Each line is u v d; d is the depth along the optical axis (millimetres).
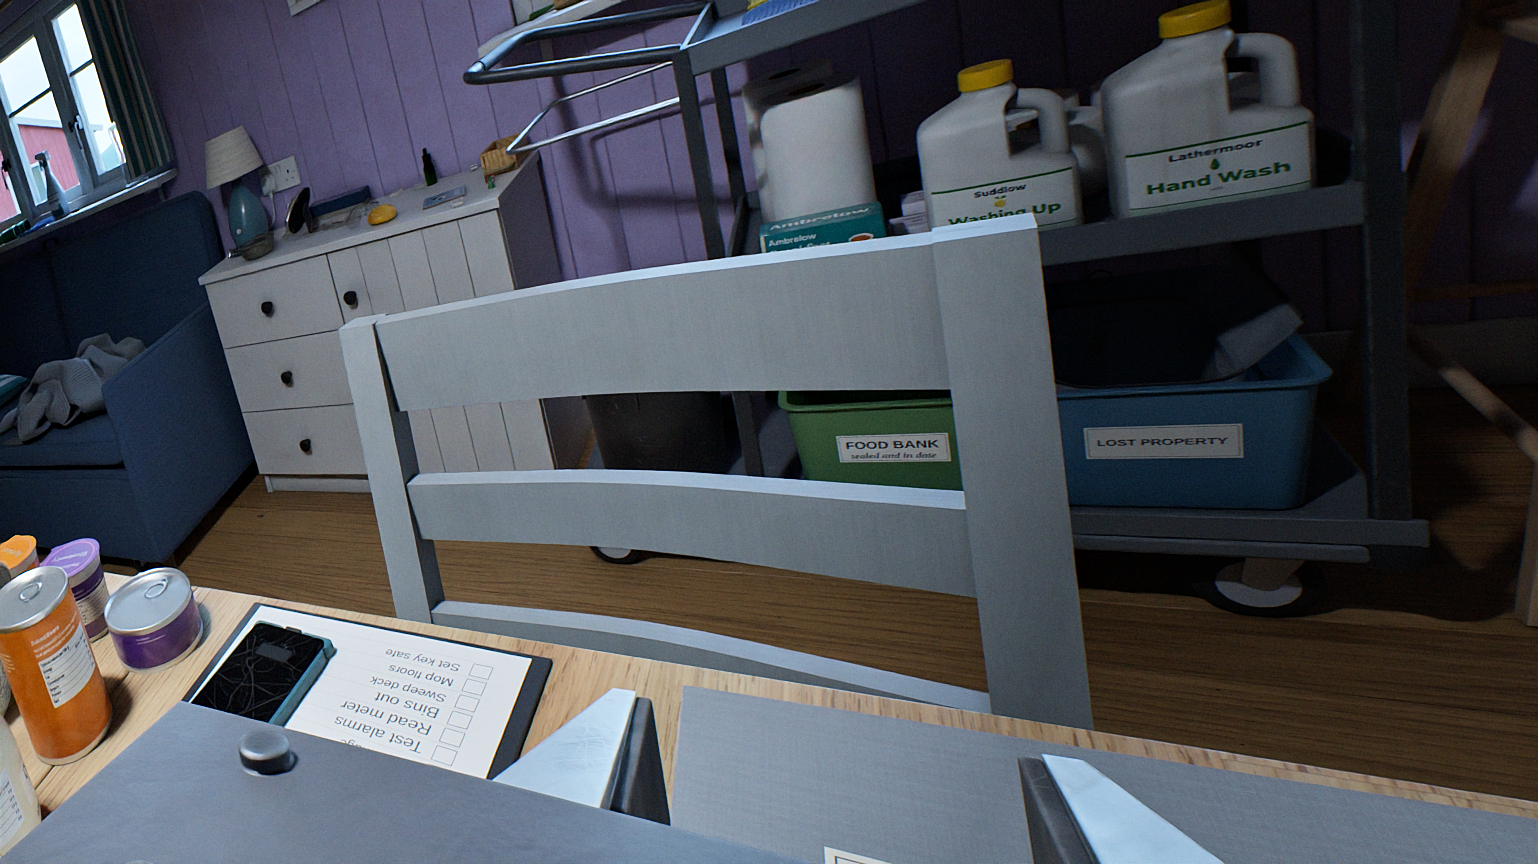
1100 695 993
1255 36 866
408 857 65
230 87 2488
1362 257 825
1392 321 821
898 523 433
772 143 1237
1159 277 1155
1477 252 1099
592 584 1539
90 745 566
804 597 1306
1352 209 817
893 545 438
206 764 86
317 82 2269
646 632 565
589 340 547
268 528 2289
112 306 2998
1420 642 901
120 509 2305
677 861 59
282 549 2154
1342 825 245
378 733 462
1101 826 78
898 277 410
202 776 84
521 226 1785
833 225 1141
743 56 1119
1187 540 972
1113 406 1011
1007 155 1000
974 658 1100
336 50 2196
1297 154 853
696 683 405
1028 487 387
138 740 94
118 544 2375
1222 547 953
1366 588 970
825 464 1249
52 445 2451
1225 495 975
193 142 2669
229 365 2404
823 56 1502
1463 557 955
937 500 421
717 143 1661
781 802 321
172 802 80
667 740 385
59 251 3193
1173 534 977
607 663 440
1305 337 1218
